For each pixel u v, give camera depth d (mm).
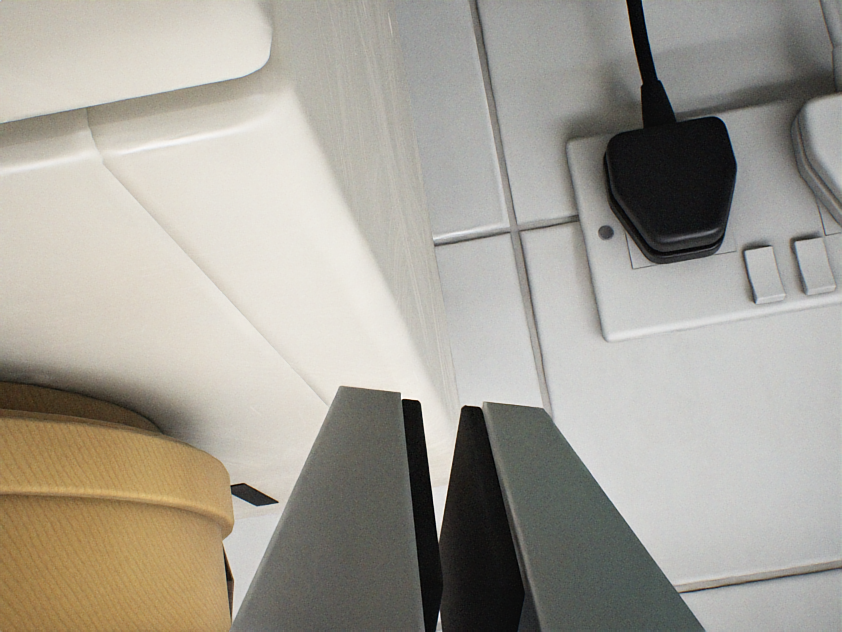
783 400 475
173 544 227
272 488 365
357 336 218
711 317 477
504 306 497
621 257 487
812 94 505
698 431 476
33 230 151
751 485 468
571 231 502
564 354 490
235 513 402
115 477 210
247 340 211
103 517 209
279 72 134
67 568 199
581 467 106
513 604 88
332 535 89
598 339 489
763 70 510
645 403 481
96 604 202
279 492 374
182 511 234
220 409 257
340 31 205
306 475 98
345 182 170
